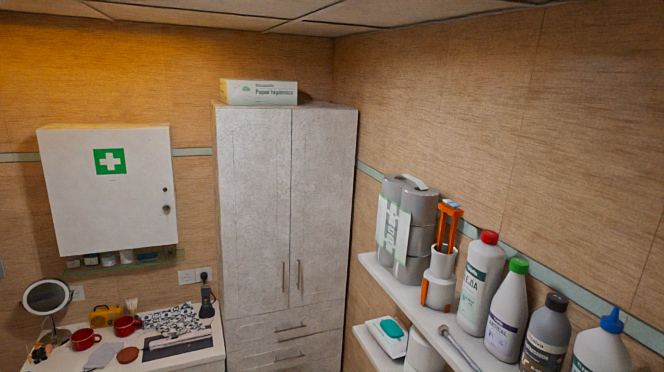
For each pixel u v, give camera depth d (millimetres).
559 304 691
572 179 736
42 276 1697
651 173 611
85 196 1508
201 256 1936
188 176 1793
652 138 607
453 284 963
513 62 851
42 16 1427
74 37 1480
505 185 894
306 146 1554
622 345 607
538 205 812
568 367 771
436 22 1064
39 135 1394
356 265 1767
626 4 631
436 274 968
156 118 1669
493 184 929
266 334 1764
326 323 1873
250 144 1468
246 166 1489
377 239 1207
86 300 1797
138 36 1554
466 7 848
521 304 779
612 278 678
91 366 1545
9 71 1441
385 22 1173
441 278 965
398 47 1302
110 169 1511
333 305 1855
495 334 825
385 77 1400
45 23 1436
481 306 868
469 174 1007
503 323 803
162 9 1132
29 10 1336
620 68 644
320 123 1544
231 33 1674
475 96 969
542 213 804
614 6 648
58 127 1444
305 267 1730
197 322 1847
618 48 646
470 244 881
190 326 1810
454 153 1059
